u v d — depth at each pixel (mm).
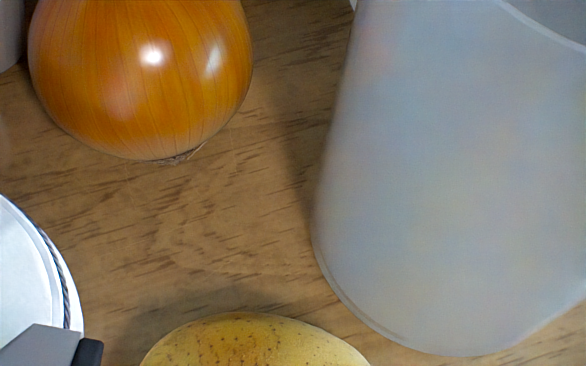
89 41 393
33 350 92
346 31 493
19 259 313
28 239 316
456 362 431
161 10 394
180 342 372
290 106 473
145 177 449
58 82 402
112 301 424
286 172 458
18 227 317
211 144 460
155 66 393
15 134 450
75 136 418
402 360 428
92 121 404
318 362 364
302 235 446
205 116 411
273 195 453
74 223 436
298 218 450
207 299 429
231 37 409
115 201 443
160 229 440
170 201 446
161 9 394
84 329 418
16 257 313
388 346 430
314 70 482
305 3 497
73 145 451
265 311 430
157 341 419
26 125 452
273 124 468
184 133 411
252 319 378
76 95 399
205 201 448
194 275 433
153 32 392
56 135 452
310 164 461
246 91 426
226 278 434
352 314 434
